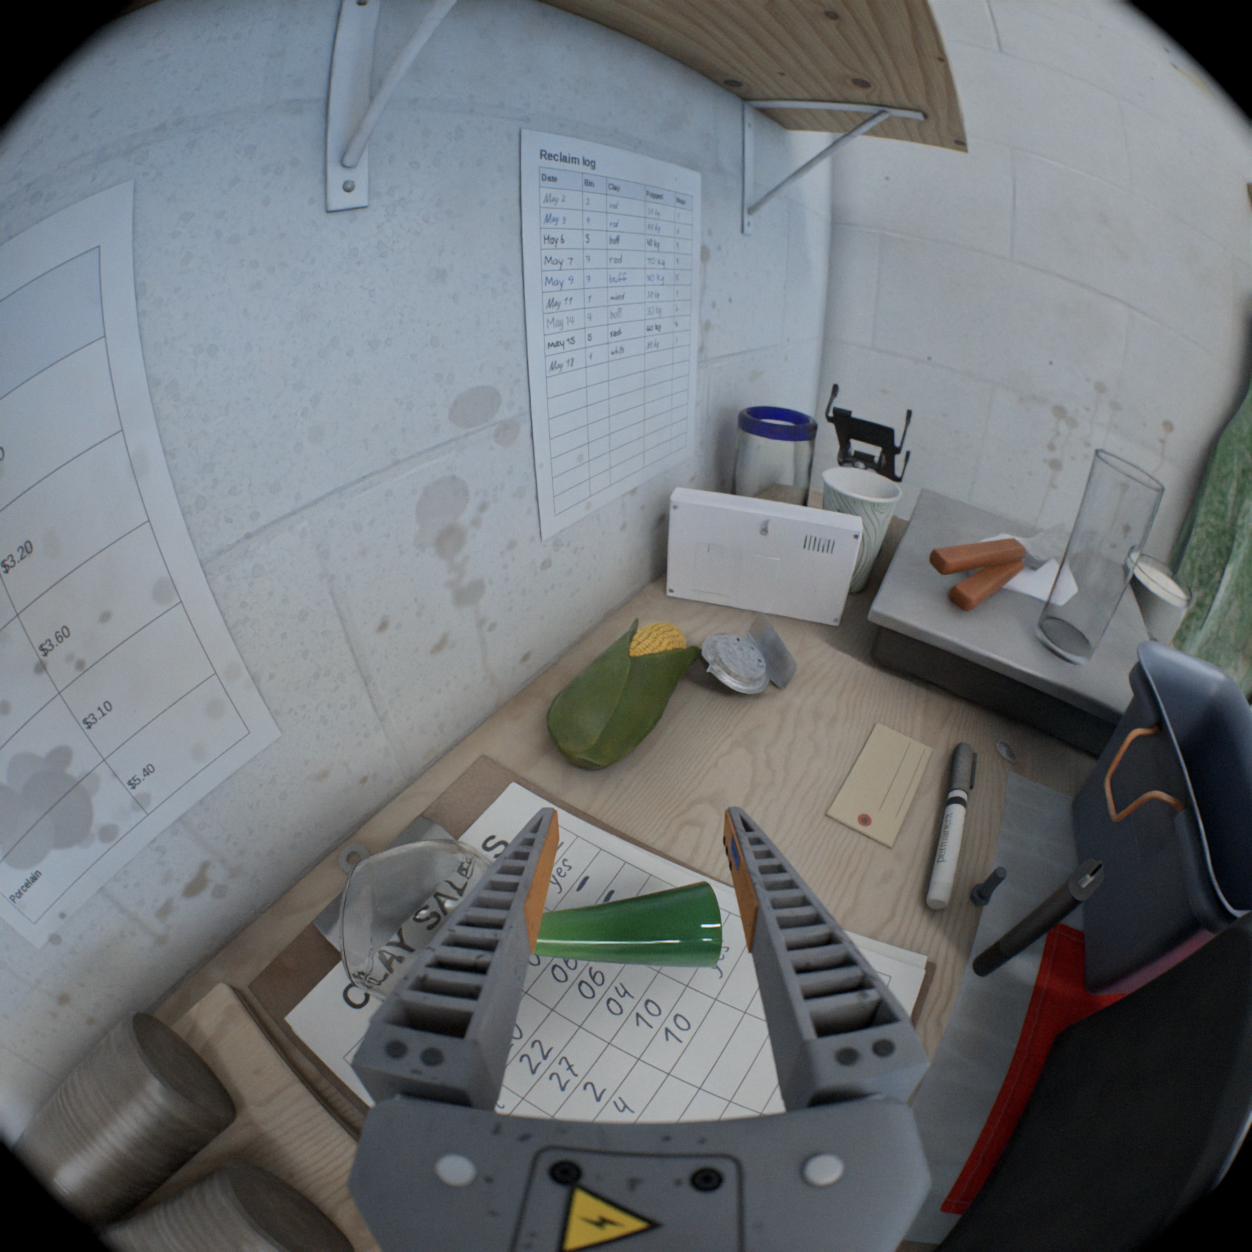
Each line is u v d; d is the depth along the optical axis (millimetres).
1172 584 428
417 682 323
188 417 153
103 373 110
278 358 177
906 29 124
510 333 280
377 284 199
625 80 234
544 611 410
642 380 402
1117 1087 84
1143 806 200
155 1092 92
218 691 205
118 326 106
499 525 337
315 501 223
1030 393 588
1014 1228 56
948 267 560
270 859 254
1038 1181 75
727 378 523
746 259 464
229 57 62
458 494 299
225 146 98
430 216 200
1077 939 220
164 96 53
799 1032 81
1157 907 151
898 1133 50
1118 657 340
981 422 662
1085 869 172
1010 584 421
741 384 555
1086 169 312
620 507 446
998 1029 191
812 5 129
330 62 103
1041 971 211
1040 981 206
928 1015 210
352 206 163
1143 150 205
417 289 218
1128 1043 100
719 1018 222
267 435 188
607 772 357
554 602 417
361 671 282
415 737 336
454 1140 53
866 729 382
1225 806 172
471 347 262
